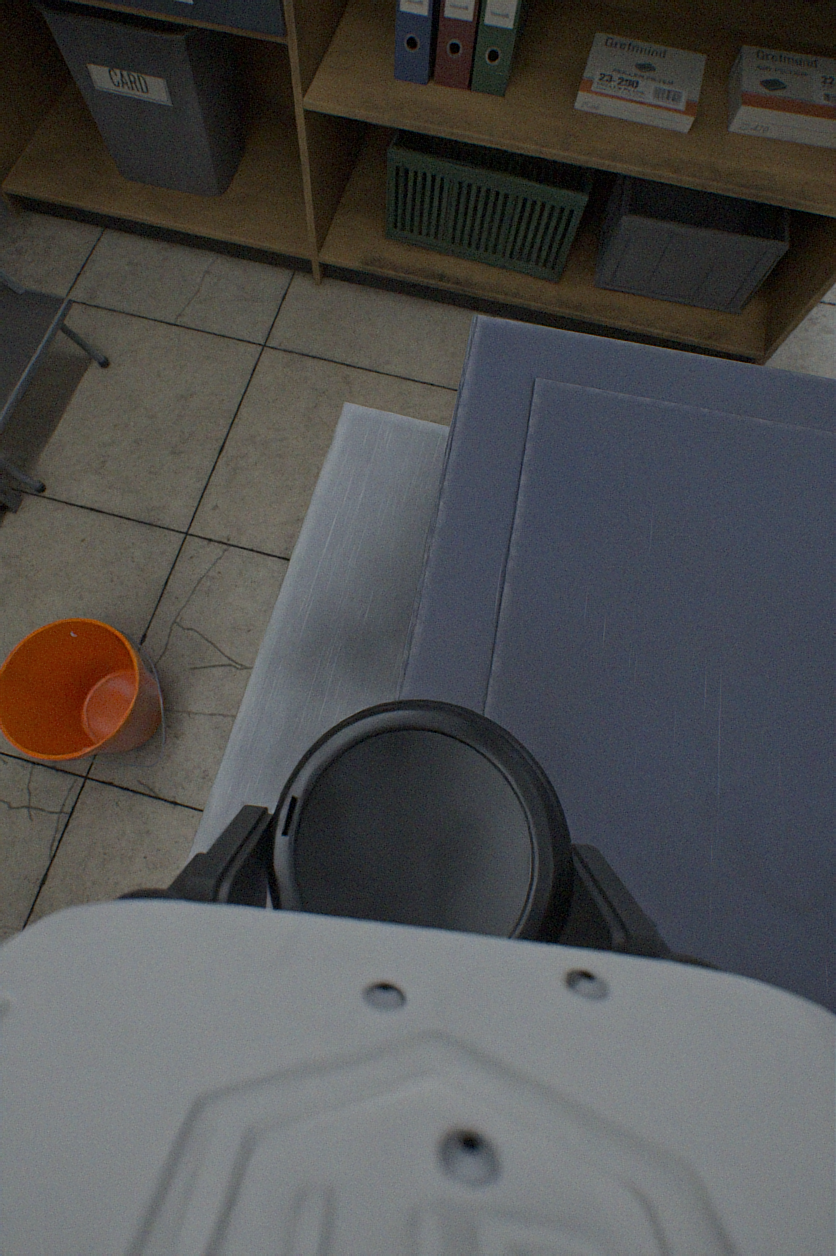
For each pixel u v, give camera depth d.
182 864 1.290
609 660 0.276
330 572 0.551
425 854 0.125
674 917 0.242
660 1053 0.058
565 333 0.340
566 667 0.274
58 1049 0.052
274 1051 0.053
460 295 1.761
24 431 1.631
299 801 0.128
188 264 1.834
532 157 1.853
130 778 1.345
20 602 1.473
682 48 1.435
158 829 1.312
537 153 1.324
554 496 0.303
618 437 0.315
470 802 0.128
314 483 1.597
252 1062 0.052
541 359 0.334
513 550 0.293
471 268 1.724
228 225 1.759
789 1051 0.061
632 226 1.529
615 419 0.319
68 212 1.856
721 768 0.261
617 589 0.287
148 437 1.633
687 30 1.458
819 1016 0.067
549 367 0.332
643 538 0.296
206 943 0.068
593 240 1.768
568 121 1.343
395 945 0.071
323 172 1.597
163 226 1.772
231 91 1.660
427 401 1.689
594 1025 0.061
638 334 1.725
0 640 1.442
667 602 0.286
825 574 0.292
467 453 0.313
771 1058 0.059
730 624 0.283
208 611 1.476
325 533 0.564
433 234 1.696
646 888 0.245
